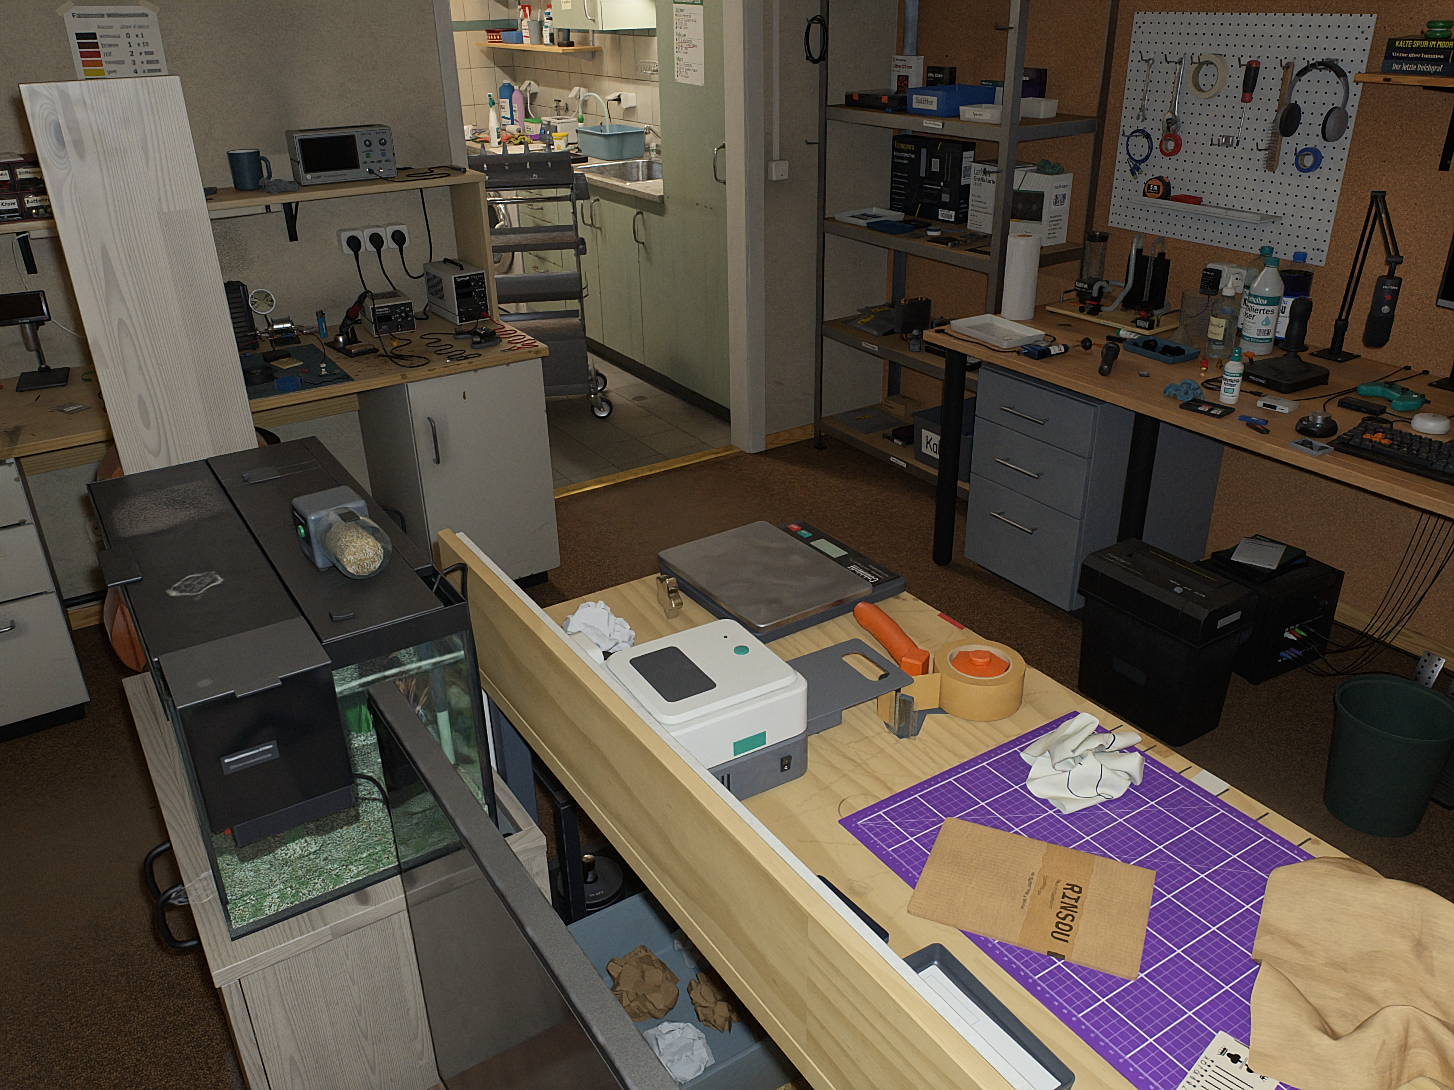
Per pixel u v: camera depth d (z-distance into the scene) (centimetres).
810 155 411.0
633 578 353.4
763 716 120.5
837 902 89.6
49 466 308.4
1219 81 306.4
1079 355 303.7
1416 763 230.7
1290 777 260.0
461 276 329.5
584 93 617.7
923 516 389.6
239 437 164.8
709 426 472.8
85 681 306.8
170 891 142.4
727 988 172.0
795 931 90.8
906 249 374.9
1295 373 275.9
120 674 309.6
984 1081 74.0
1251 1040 94.5
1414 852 237.2
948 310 425.7
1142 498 284.3
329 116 320.2
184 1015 205.8
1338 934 103.3
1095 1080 92.2
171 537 137.1
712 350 460.8
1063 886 110.8
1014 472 322.9
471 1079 112.5
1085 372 290.7
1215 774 261.5
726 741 119.1
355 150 309.1
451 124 337.7
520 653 133.2
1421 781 233.2
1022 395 312.8
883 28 408.3
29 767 273.0
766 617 151.9
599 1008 73.0
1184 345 302.5
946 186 393.8
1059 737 125.1
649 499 407.2
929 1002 80.7
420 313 349.1
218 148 308.1
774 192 408.4
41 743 281.7
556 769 132.8
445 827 92.9
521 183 435.8
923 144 397.0
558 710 126.7
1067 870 112.8
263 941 121.0
